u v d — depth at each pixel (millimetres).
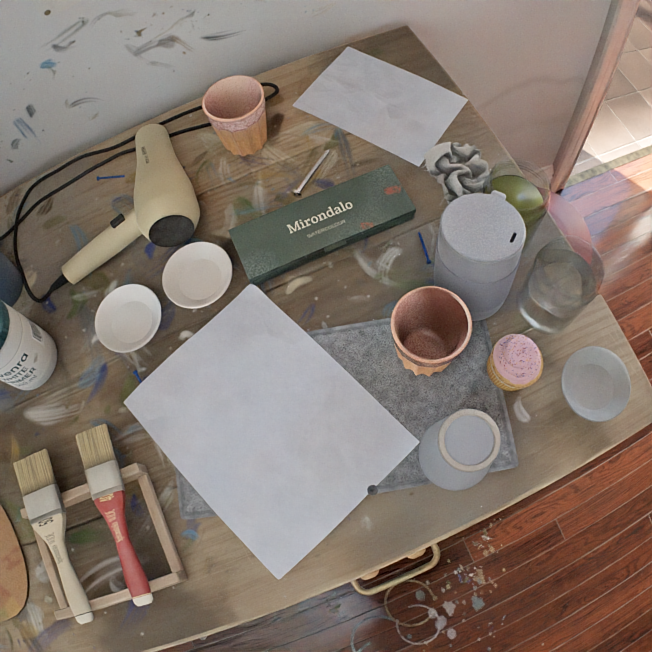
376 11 838
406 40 842
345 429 642
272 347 681
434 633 1341
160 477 645
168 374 681
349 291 703
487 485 611
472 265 553
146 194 682
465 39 972
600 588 1328
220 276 719
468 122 776
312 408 653
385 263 711
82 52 685
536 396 639
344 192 723
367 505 616
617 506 1401
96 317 698
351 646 1348
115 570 610
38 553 622
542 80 1179
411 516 608
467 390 645
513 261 557
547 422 628
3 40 594
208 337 694
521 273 692
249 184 768
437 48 972
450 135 770
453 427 537
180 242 721
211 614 587
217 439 650
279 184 764
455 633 1335
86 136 830
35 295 742
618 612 1295
